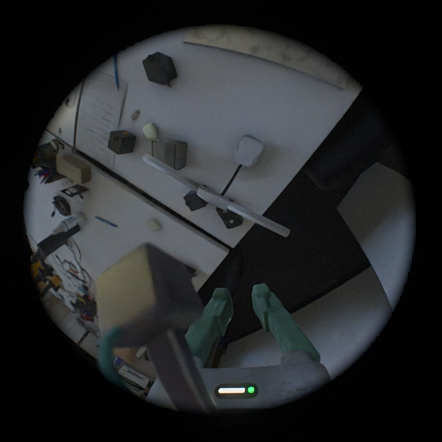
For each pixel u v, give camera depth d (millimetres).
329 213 1196
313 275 1500
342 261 1349
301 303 1708
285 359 87
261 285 171
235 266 643
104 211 746
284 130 431
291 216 1292
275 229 278
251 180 521
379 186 767
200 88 433
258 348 1846
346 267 1365
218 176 544
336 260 1361
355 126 386
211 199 289
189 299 50
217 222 632
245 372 73
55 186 801
